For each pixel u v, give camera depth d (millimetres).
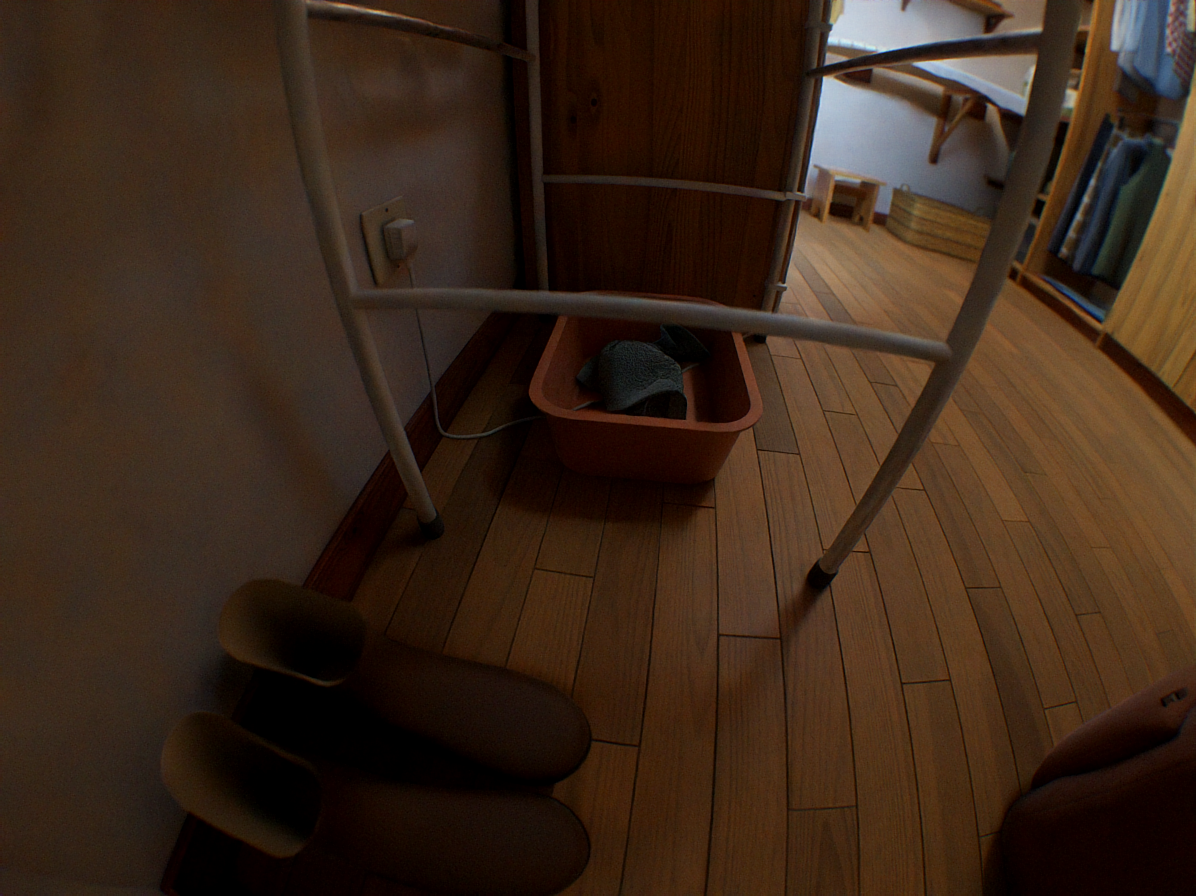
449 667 307
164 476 208
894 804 253
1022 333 1028
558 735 297
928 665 350
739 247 775
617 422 468
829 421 661
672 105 624
